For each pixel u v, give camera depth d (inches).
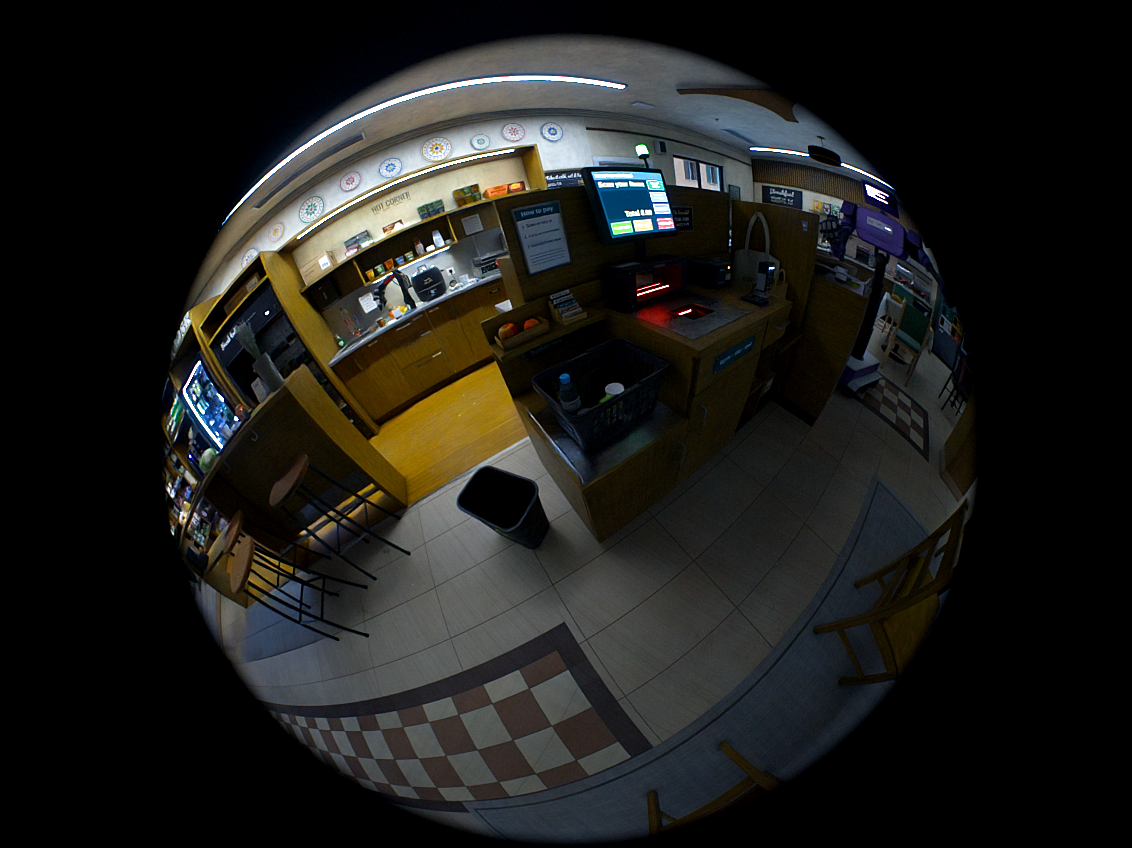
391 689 30.31
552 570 46.51
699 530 45.80
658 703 26.57
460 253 91.46
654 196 28.70
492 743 23.90
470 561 50.31
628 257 40.13
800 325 44.39
